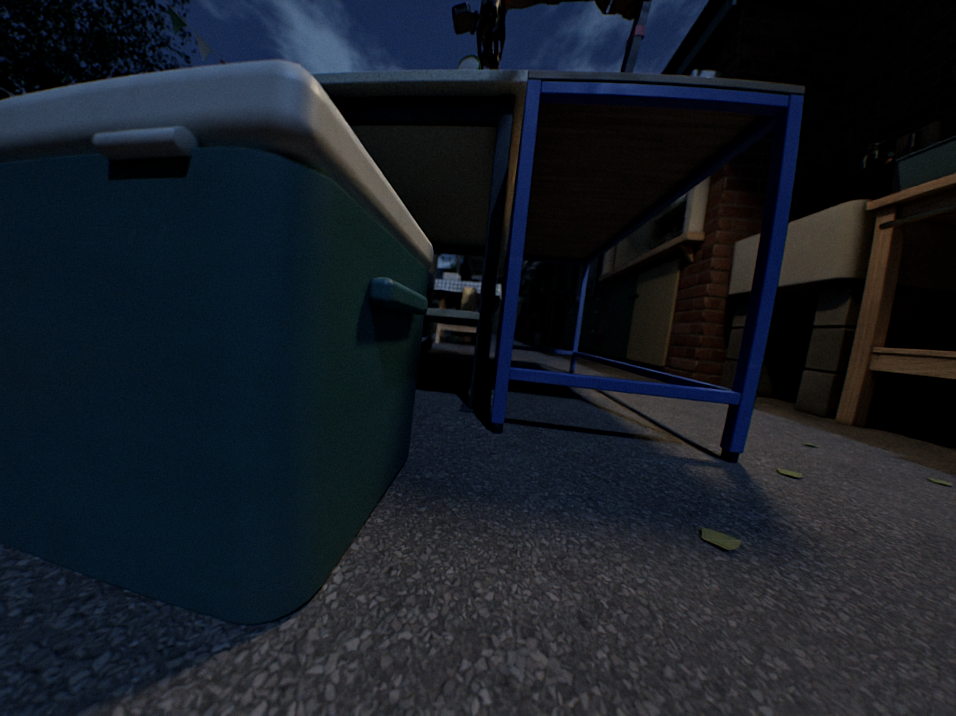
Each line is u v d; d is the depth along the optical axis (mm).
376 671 141
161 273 125
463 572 210
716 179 1465
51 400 145
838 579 220
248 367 129
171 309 127
